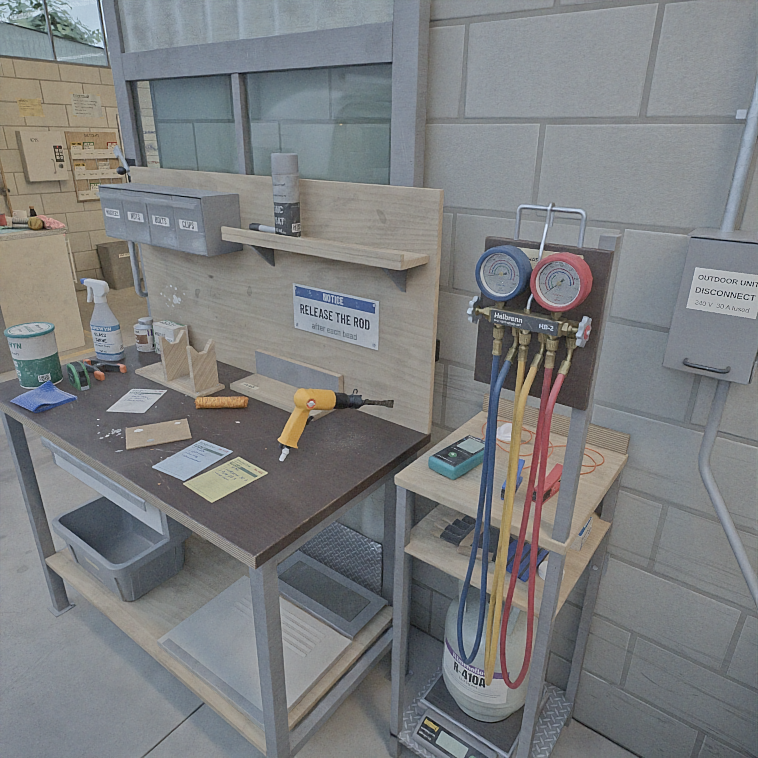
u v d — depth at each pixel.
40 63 5.267
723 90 1.013
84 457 1.357
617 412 1.308
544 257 0.860
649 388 1.250
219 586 1.808
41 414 1.535
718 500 1.155
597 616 1.513
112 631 1.935
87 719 1.645
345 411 1.579
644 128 1.104
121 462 1.318
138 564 1.677
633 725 1.550
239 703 1.418
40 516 1.867
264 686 1.228
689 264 1.024
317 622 1.657
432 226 1.267
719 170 1.052
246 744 1.584
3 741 1.582
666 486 1.293
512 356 0.911
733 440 1.181
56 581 1.969
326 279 1.507
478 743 1.442
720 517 1.149
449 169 1.373
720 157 1.045
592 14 1.097
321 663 1.529
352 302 1.472
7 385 1.706
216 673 1.496
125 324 5.021
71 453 1.399
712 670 1.364
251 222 1.612
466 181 1.357
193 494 1.206
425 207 1.263
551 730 1.531
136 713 1.664
